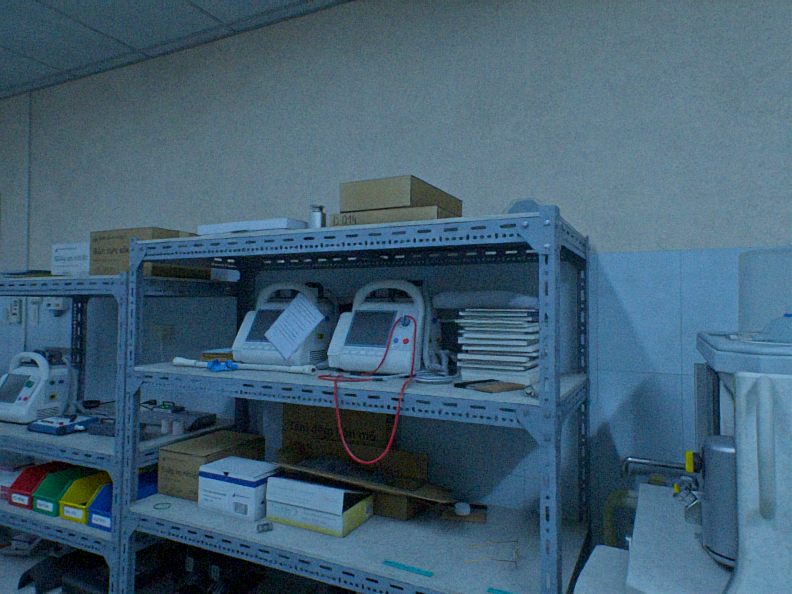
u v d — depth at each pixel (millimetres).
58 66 2995
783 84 1612
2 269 3446
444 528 1706
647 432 1744
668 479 1714
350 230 1505
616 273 1798
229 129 2610
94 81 3083
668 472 1714
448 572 1427
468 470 2012
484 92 2028
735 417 874
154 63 2862
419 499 1752
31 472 2322
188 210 2722
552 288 1246
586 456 1776
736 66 1666
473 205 2034
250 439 2146
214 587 2029
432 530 1690
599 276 1822
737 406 848
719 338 1310
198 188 2695
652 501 1388
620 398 1782
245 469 1836
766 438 777
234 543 1662
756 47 1645
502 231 1306
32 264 3305
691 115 1715
